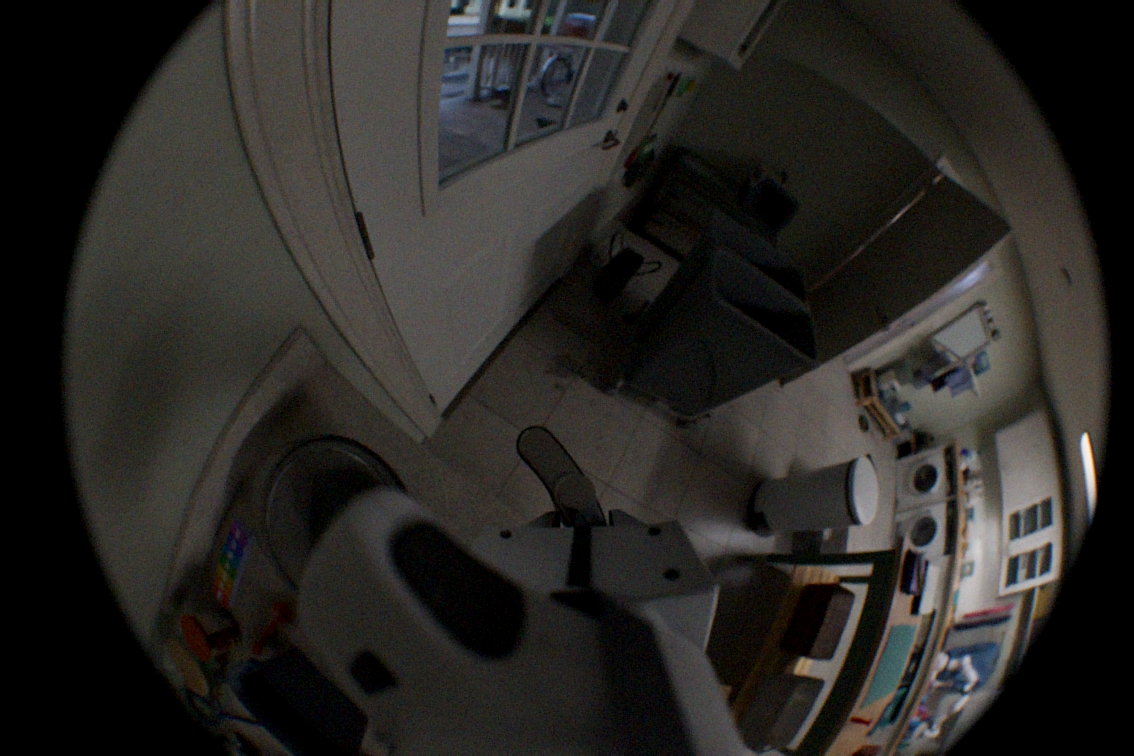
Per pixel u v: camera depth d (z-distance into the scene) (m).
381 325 0.522
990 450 1.166
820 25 0.613
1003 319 0.855
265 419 0.296
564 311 1.688
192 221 0.087
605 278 1.648
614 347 1.687
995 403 1.228
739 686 0.995
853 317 1.532
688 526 1.381
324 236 0.276
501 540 0.130
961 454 1.441
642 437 1.515
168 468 0.107
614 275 1.601
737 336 0.887
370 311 0.463
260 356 0.266
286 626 0.191
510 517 0.404
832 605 1.084
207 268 0.132
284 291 0.267
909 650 0.422
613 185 1.467
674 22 0.521
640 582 0.095
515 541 0.129
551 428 1.398
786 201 1.661
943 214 0.805
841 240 1.765
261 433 0.293
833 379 2.351
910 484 1.946
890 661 0.391
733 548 1.391
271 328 0.270
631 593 0.089
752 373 1.013
